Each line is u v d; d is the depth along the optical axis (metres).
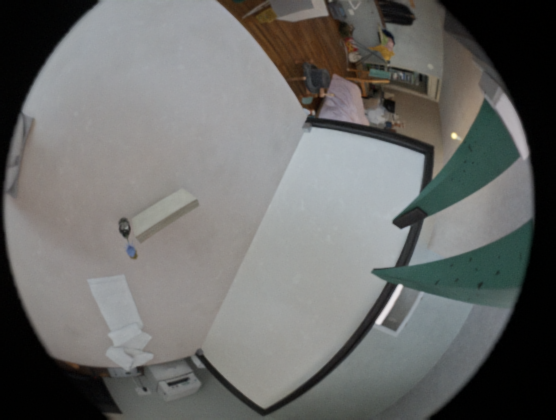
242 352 0.634
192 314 0.630
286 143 0.728
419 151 0.462
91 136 0.193
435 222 1.838
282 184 0.786
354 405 0.459
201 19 0.226
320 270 0.591
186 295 0.573
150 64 0.223
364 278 0.496
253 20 0.860
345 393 0.578
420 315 0.589
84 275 0.229
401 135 0.496
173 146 0.377
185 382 0.676
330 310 0.521
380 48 1.672
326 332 0.496
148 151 0.329
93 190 0.237
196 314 0.651
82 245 0.226
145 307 0.425
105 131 0.219
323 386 0.699
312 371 0.447
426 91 2.155
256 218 0.754
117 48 0.126
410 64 1.720
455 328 0.336
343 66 2.359
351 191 0.608
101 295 0.274
